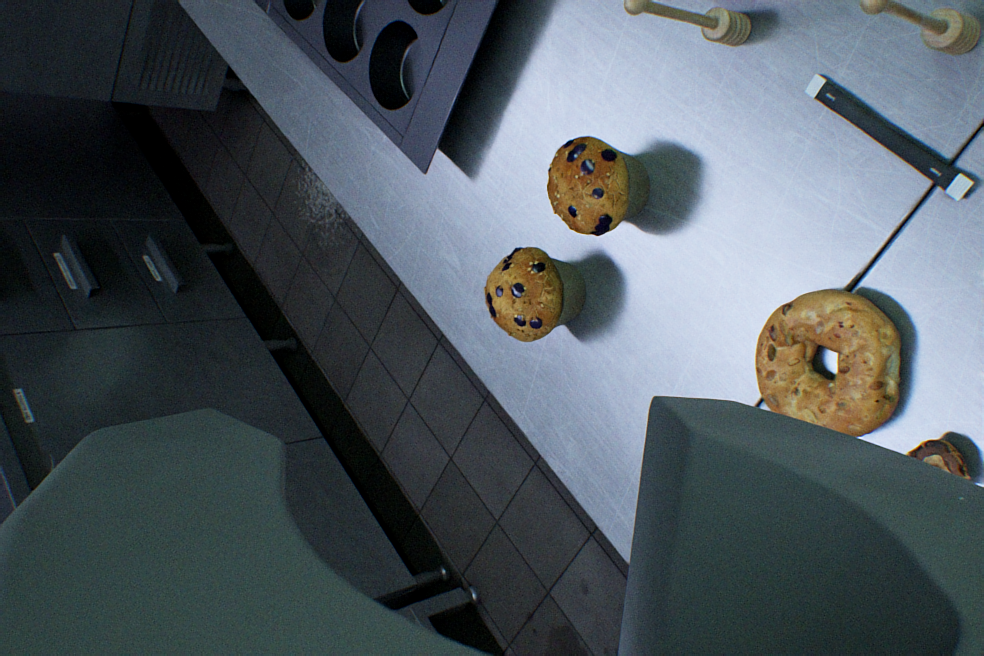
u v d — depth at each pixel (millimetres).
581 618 1915
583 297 671
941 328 492
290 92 950
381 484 2406
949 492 86
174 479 85
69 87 2325
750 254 573
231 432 102
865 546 81
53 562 67
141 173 2901
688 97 598
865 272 524
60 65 2274
